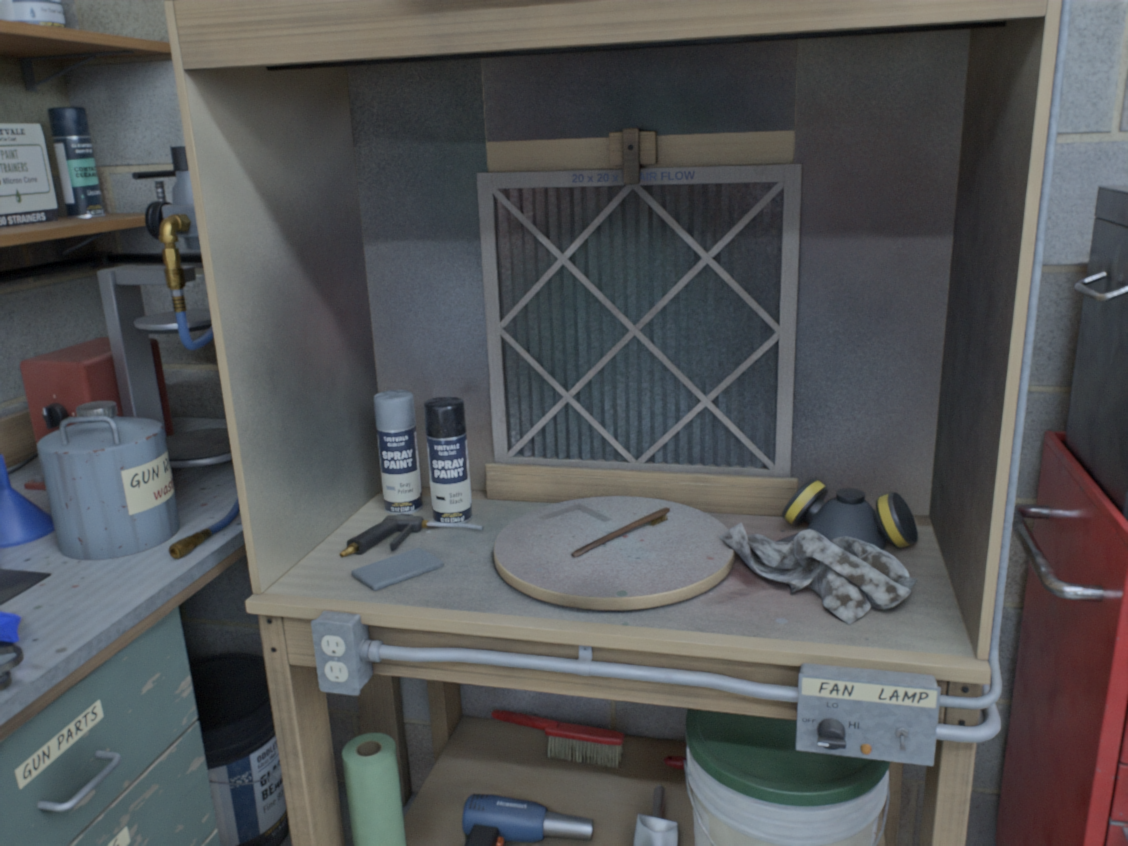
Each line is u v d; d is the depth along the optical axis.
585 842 1.654
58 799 1.057
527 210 1.450
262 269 1.256
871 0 0.891
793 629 1.140
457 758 1.892
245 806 1.891
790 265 1.372
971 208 1.193
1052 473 1.438
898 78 1.284
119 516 1.282
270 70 1.250
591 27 0.959
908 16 0.888
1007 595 1.671
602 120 1.395
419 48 1.007
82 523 1.273
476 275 1.516
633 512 1.441
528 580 1.232
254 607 1.265
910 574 1.268
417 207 1.505
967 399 1.172
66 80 1.815
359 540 1.387
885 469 1.449
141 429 1.313
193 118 1.102
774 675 1.129
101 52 1.659
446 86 1.436
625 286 1.450
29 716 0.998
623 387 1.505
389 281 1.556
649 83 1.364
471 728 1.987
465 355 1.562
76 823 1.085
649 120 1.379
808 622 1.155
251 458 1.247
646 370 1.484
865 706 1.060
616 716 1.948
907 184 1.321
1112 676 1.152
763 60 1.318
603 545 1.329
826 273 1.384
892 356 1.396
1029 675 1.527
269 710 1.888
